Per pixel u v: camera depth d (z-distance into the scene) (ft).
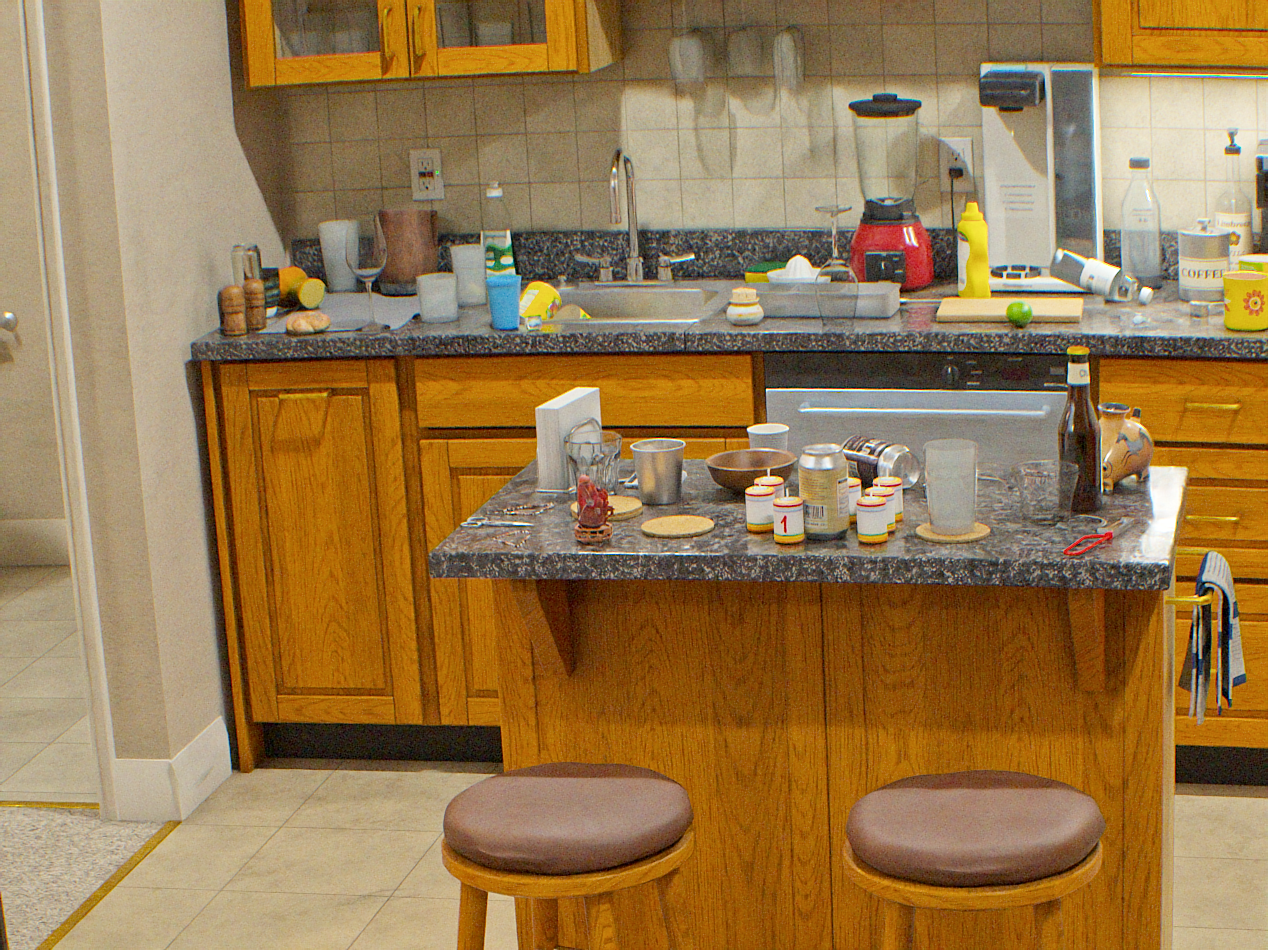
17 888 17.571
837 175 18.814
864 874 11.742
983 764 13.385
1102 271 17.682
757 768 13.642
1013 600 13.040
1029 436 17.243
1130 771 13.228
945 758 13.415
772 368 17.428
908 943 11.791
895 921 11.753
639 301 18.853
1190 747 18.132
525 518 13.280
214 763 19.019
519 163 19.249
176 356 18.100
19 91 23.217
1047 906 11.672
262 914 16.949
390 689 18.876
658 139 18.976
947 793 12.045
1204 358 16.884
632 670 13.585
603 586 13.450
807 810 13.660
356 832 18.145
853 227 18.934
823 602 13.236
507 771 12.632
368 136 19.393
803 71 18.575
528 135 19.155
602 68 18.857
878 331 17.142
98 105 16.757
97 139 16.847
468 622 18.569
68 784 19.326
